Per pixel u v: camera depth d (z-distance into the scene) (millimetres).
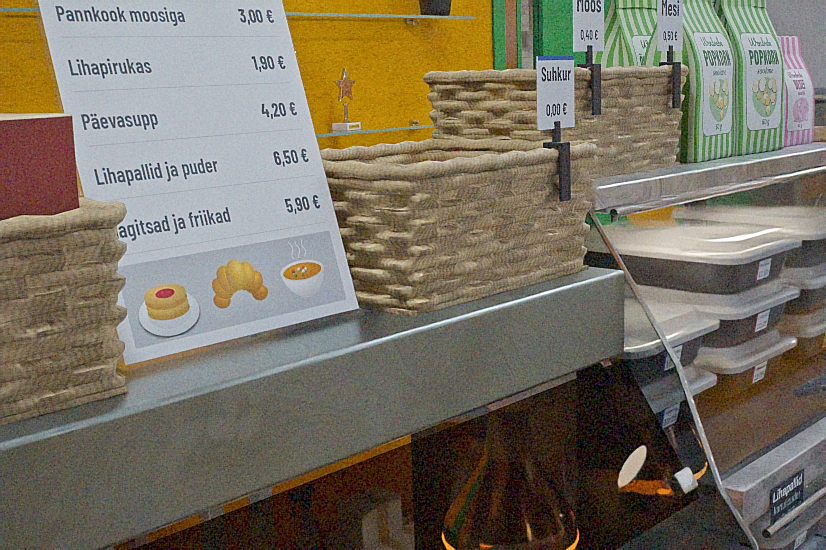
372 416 766
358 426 757
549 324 913
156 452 635
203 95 772
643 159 1174
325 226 829
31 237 585
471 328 837
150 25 751
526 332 890
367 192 831
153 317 709
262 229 786
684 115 1247
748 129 1331
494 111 1101
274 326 777
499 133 1108
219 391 665
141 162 725
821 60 1712
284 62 831
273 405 698
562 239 966
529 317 891
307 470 726
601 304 968
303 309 798
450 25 3654
